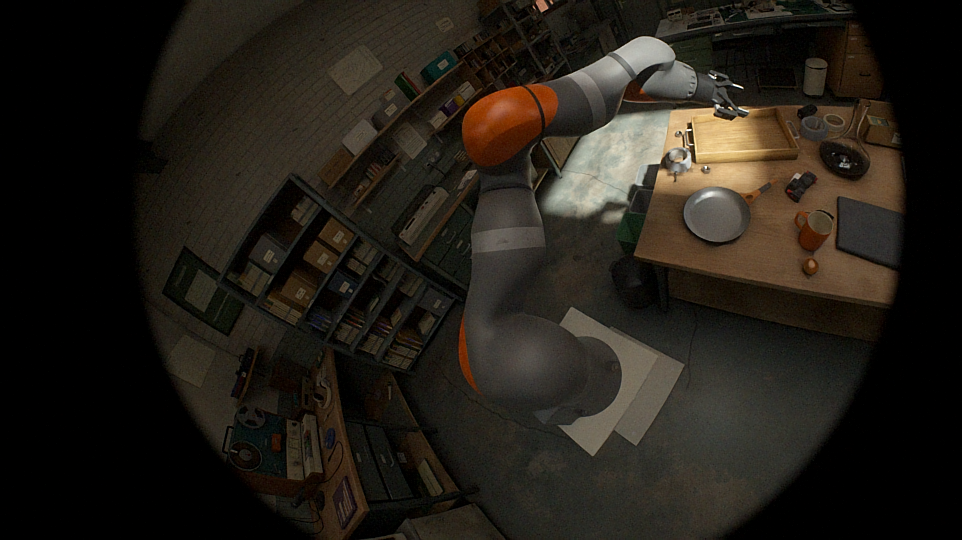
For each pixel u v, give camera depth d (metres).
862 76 0.616
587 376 0.335
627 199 1.864
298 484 0.459
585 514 0.608
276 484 0.381
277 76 1.100
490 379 0.300
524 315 0.390
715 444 0.570
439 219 1.629
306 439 0.706
